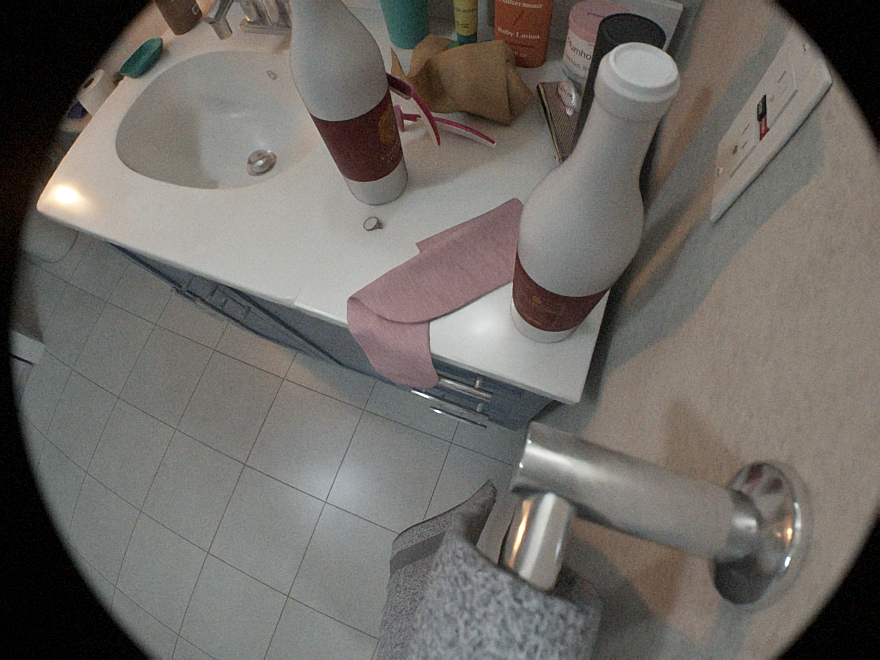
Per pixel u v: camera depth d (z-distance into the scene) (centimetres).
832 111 13.0
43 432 126.8
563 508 11.3
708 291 21.9
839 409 9.9
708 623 12.0
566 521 11.2
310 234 46.1
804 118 15.1
